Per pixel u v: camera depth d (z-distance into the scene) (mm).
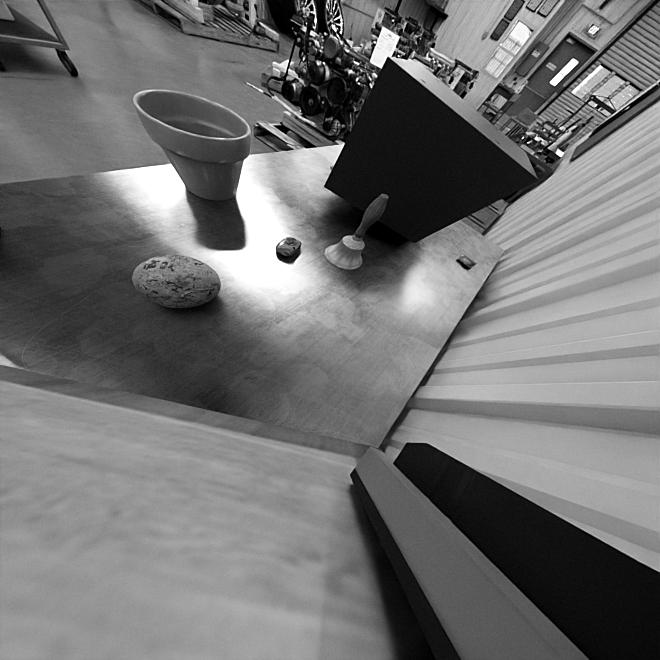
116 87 1828
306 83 1798
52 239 280
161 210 354
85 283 268
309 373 303
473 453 213
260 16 4134
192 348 271
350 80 1660
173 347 265
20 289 244
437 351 400
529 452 186
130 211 335
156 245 322
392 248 510
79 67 1799
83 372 227
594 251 384
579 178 990
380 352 358
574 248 446
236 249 365
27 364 216
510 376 272
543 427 195
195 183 361
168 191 378
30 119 1395
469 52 6653
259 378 279
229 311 309
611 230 405
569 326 275
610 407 158
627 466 140
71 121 1496
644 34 5330
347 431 283
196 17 2759
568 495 143
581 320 269
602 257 342
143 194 358
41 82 1581
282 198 468
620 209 442
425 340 403
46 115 1452
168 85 2095
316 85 1686
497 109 5508
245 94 2519
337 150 663
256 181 468
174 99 317
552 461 169
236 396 261
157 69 2169
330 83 1639
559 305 324
